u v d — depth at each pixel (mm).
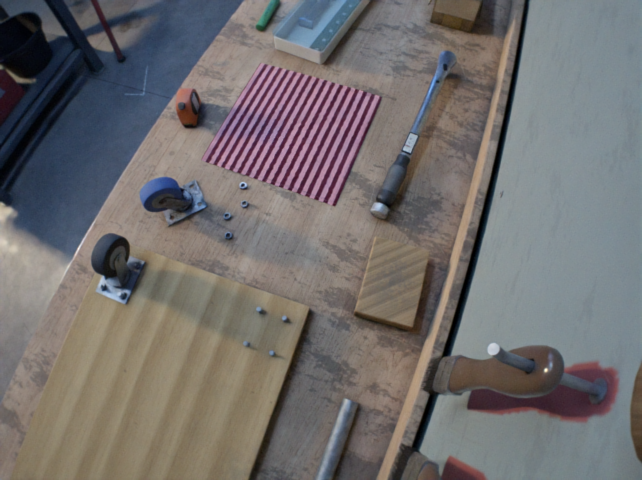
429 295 696
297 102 846
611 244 209
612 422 153
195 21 2196
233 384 624
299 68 883
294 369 655
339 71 879
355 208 757
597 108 279
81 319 662
